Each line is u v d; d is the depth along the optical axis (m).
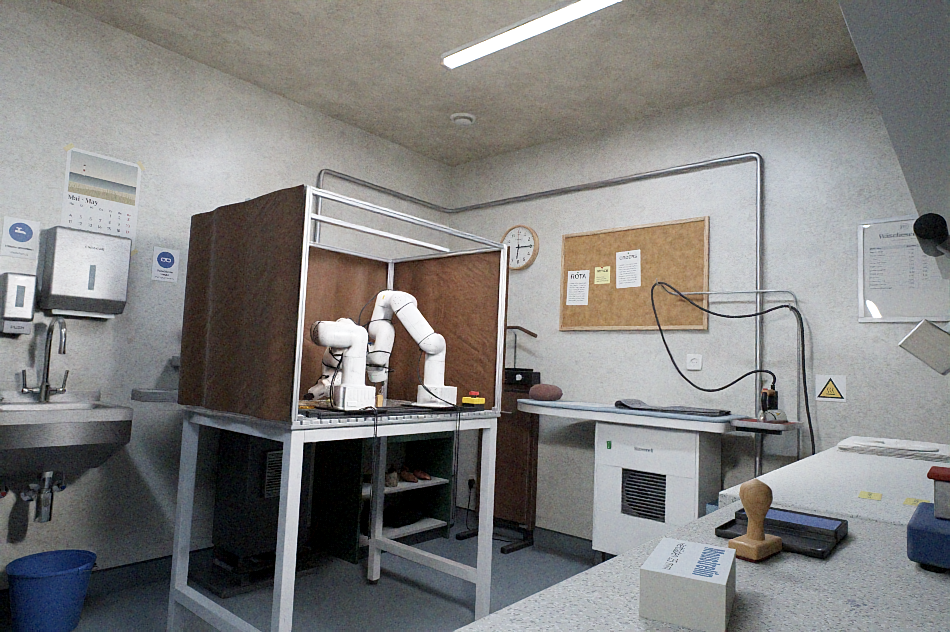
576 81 3.021
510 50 2.753
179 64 2.916
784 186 2.897
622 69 2.881
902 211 2.578
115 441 2.313
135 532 2.729
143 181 2.781
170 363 2.859
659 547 0.502
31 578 2.156
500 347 2.526
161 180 2.843
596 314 3.491
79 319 2.574
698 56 2.734
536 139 3.810
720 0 2.319
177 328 2.887
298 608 2.564
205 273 2.186
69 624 2.250
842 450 1.545
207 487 2.985
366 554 3.261
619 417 2.852
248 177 3.182
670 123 3.311
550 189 3.805
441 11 2.472
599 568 0.547
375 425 2.012
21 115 2.431
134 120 2.756
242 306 1.985
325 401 2.560
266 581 2.785
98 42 2.649
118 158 2.702
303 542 2.939
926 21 0.454
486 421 2.461
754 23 2.460
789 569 0.568
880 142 2.653
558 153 3.789
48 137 2.500
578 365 3.559
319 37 2.713
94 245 2.506
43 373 2.423
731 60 2.756
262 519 2.775
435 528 3.673
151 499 2.784
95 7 2.552
